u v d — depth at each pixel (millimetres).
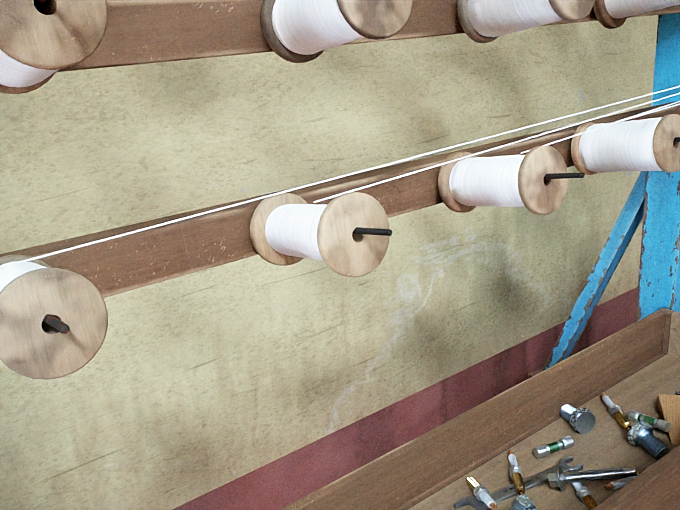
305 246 513
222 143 866
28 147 731
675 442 832
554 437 866
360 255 492
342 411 1095
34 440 806
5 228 736
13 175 729
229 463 984
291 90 909
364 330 1085
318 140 952
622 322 1561
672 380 976
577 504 746
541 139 772
